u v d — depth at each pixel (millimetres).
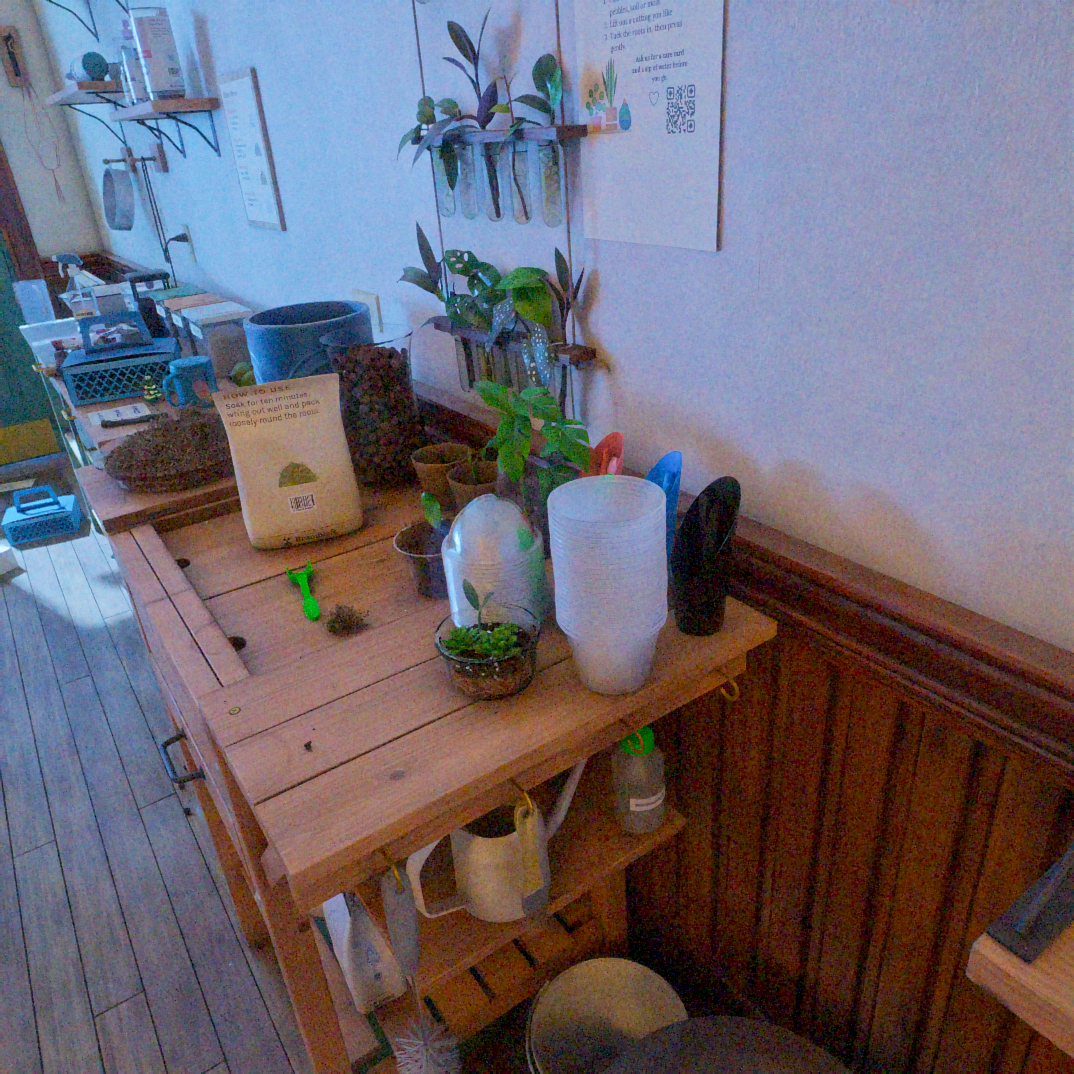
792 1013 1091
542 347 1027
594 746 753
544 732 694
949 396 660
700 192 803
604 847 891
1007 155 571
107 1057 1355
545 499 920
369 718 726
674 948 1290
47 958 1531
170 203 2578
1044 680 631
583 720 704
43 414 4004
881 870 887
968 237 609
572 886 848
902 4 597
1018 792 703
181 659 866
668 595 875
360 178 1416
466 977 1219
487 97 982
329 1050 1024
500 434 940
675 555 808
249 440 1063
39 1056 1364
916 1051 930
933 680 732
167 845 1759
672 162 823
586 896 1331
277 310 1414
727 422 872
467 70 1063
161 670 1160
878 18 614
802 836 958
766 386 813
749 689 957
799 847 969
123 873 1699
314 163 1559
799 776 930
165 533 1201
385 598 988
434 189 1179
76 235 3838
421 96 1173
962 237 613
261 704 755
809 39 664
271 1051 1345
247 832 848
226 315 2013
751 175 751
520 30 953
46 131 3647
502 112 964
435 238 1266
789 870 999
